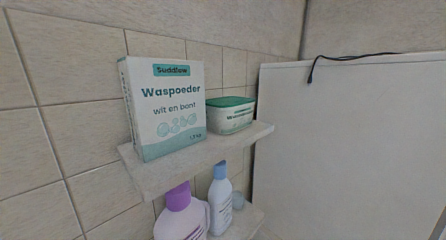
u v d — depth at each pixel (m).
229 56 0.546
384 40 0.752
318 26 0.936
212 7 0.464
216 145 0.335
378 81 0.382
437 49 0.648
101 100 0.306
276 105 0.599
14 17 0.217
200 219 0.389
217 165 0.448
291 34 0.895
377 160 0.413
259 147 0.702
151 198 0.213
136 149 0.296
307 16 0.959
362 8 0.785
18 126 0.238
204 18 0.451
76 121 0.285
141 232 0.426
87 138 0.302
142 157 0.270
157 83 0.258
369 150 0.421
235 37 0.561
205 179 0.578
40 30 0.236
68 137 0.282
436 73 0.318
